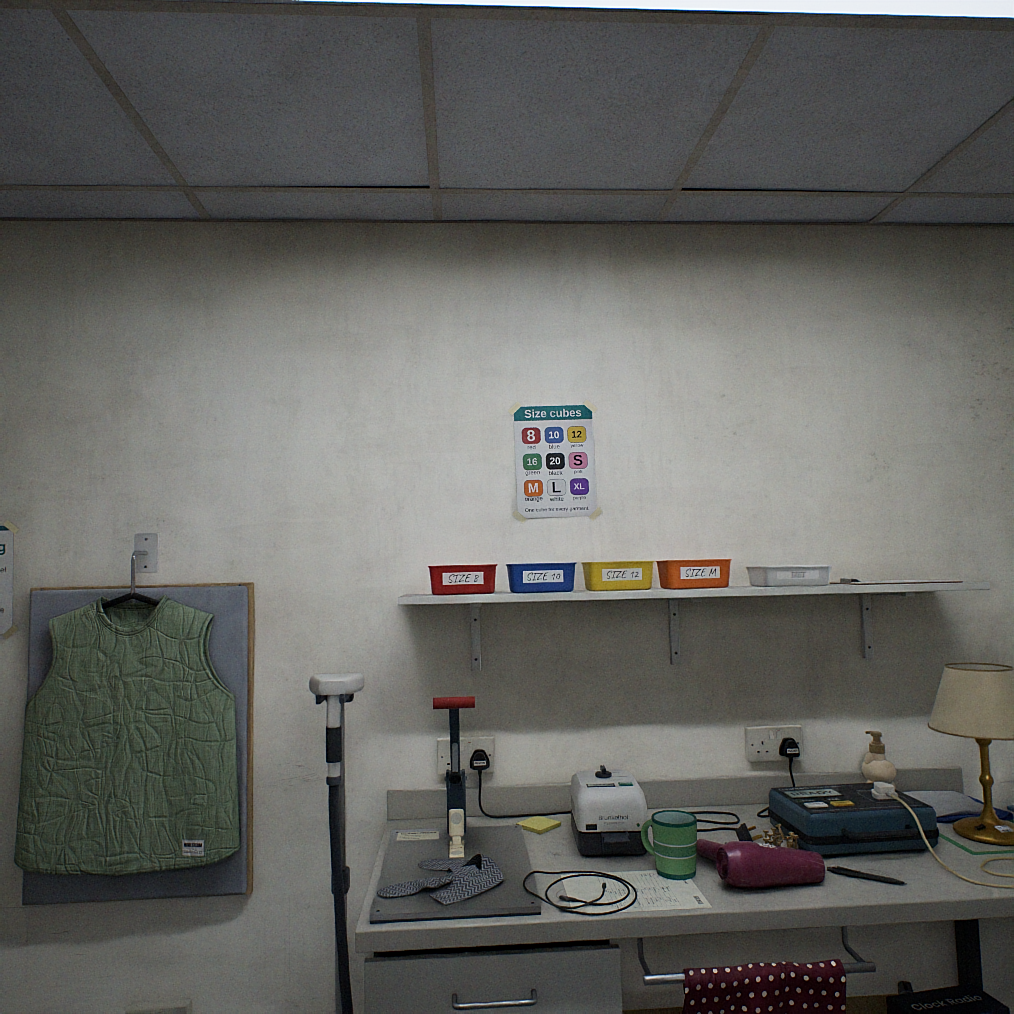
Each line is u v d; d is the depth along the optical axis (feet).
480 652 6.375
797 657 6.587
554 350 6.670
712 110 5.139
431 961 4.388
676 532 6.608
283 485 6.431
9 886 6.047
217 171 5.769
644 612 6.535
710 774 6.460
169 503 6.361
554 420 6.612
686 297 6.783
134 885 5.958
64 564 6.270
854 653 6.621
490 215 6.590
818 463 6.737
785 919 4.451
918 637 6.667
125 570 6.296
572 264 6.742
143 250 6.516
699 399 6.716
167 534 6.340
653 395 6.693
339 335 6.563
